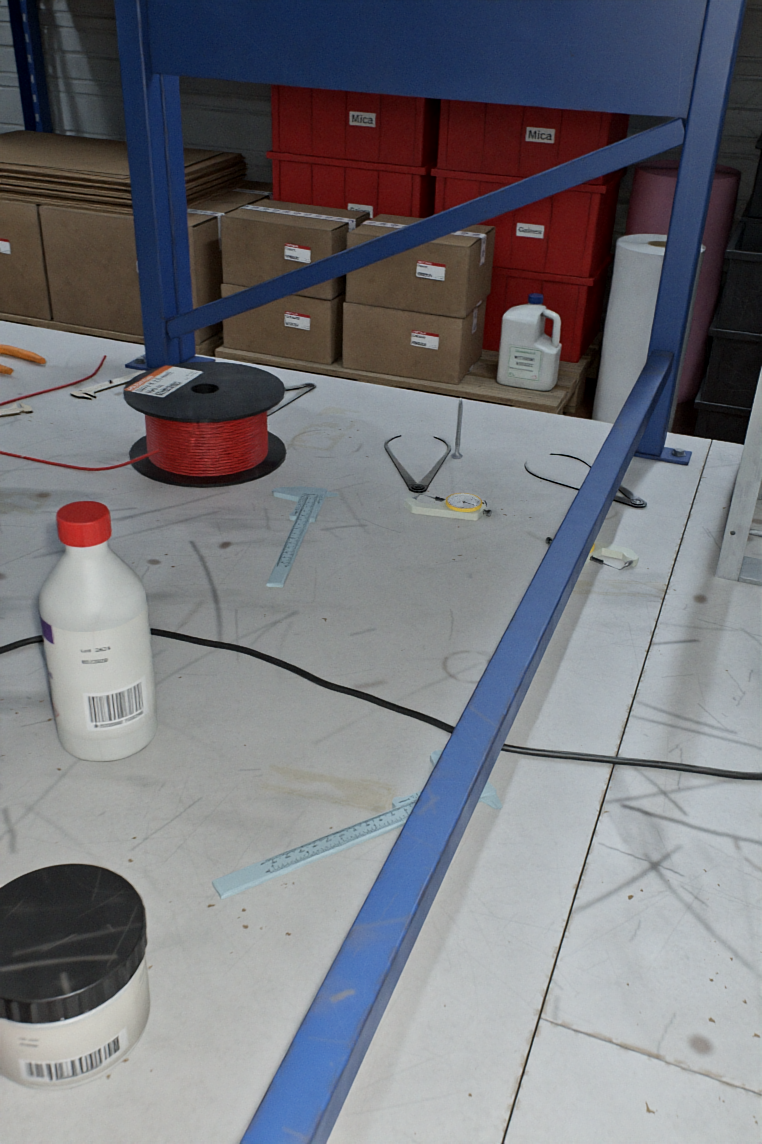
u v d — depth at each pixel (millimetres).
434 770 587
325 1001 458
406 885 515
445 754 599
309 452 1269
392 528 1111
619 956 649
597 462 947
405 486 1198
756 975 641
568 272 3567
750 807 766
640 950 653
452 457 1267
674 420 3666
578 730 834
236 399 1190
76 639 727
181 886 684
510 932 661
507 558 1064
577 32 1115
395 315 3438
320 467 1234
